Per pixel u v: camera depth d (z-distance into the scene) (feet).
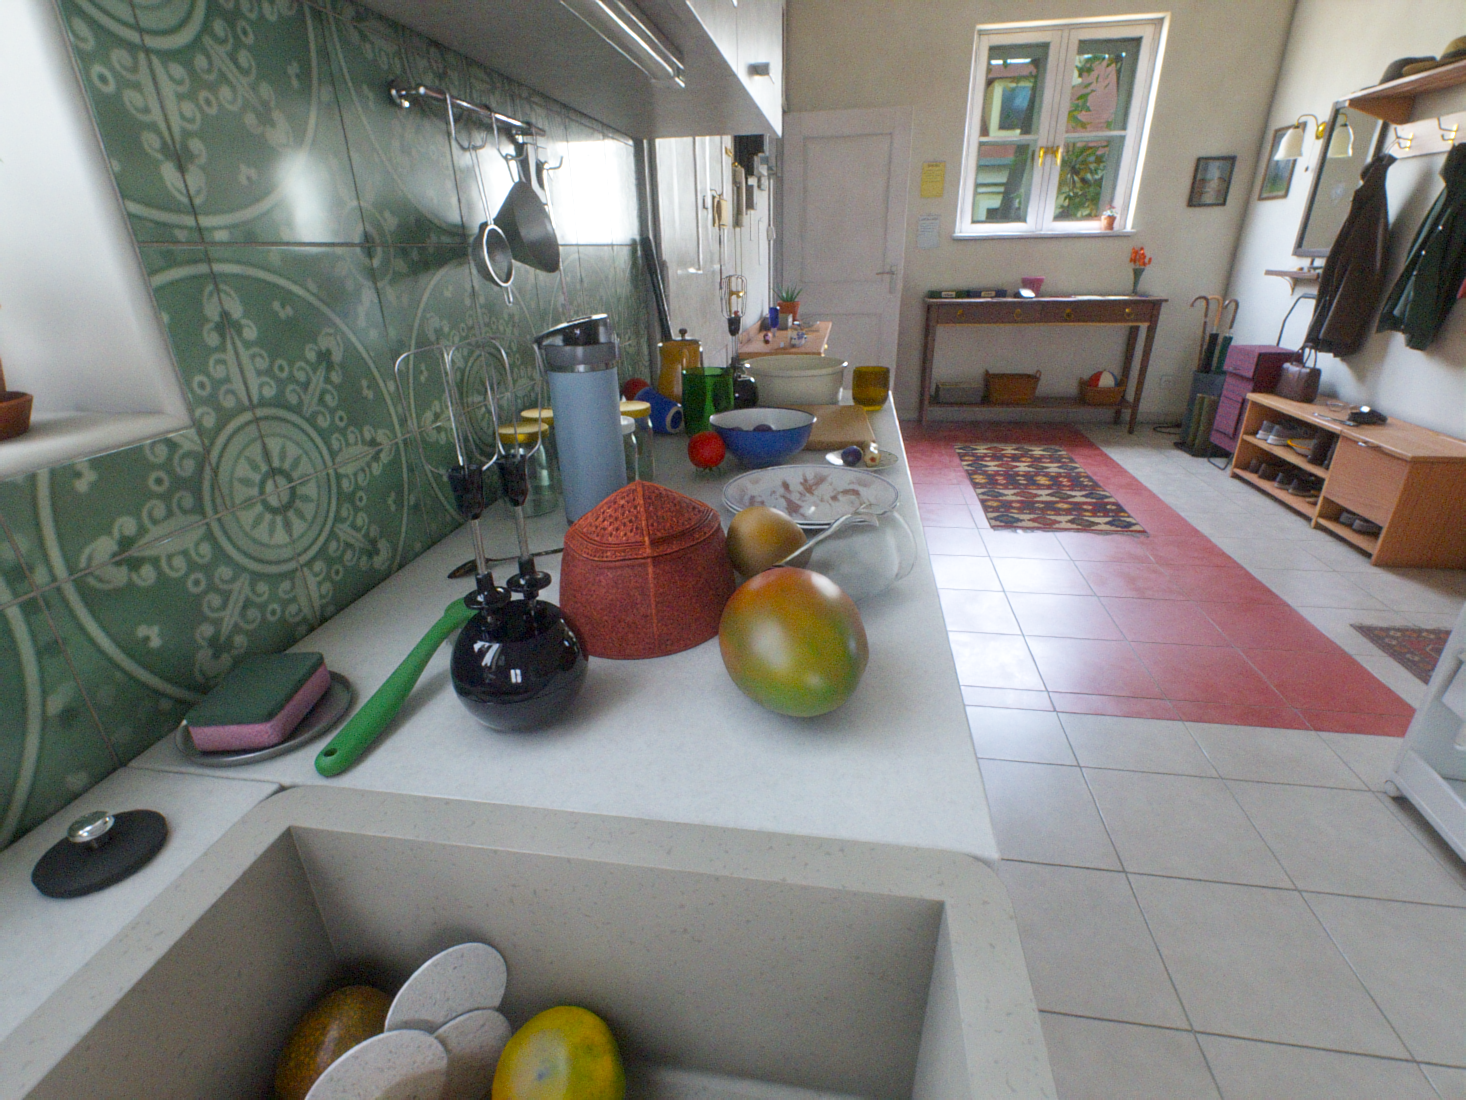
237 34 1.831
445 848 1.369
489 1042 1.454
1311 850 4.965
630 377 5.241
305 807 1.456
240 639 1.924
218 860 1.332
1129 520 10.820
